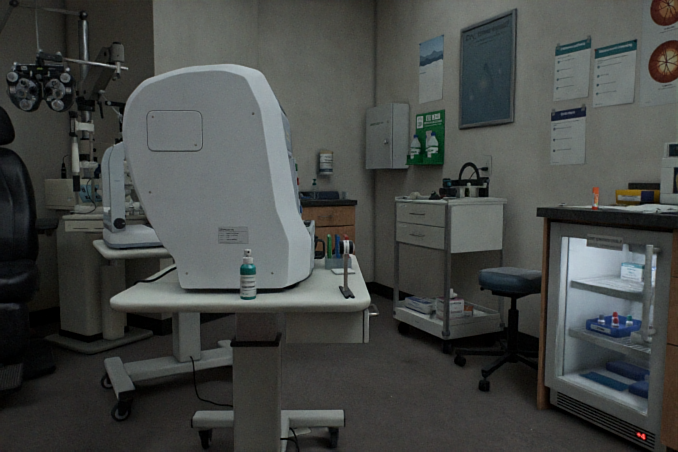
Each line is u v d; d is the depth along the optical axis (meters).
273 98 1.287
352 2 4.248
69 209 2.942
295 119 4.114
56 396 2.356
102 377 2.424
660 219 1.681
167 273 1.375
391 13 4.134
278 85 4.031
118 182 2.091
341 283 1.375
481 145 3.270
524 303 2.999
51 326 3.488
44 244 3.521
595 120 2.541
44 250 3.523
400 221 3.251
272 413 1.530
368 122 4.205
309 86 4.143
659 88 2.251
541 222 2.866
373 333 3.348
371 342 3.162
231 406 2.255
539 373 2.215
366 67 4.351
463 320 2.940
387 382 2.534
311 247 1.395
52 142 3.534
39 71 2.571
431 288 3.799
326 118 4.229
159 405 2.268
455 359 2.762
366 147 4.250
